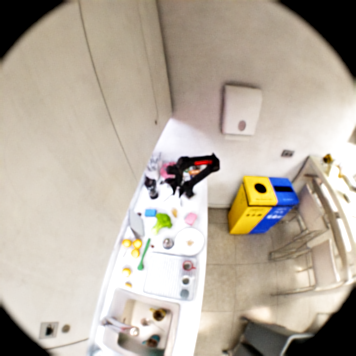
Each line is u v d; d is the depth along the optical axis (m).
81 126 0.186
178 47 0.583
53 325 0.070
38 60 0.065
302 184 1.228
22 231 0.087
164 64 0.634
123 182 0.347
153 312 0.543
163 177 1.257
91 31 0.119
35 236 0.105
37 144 0.110
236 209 1.415
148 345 0.381
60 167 0.154
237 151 1.144
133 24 0.229
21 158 0.090
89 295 0.178
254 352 0.327
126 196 0.365
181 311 0.504
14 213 0.080
